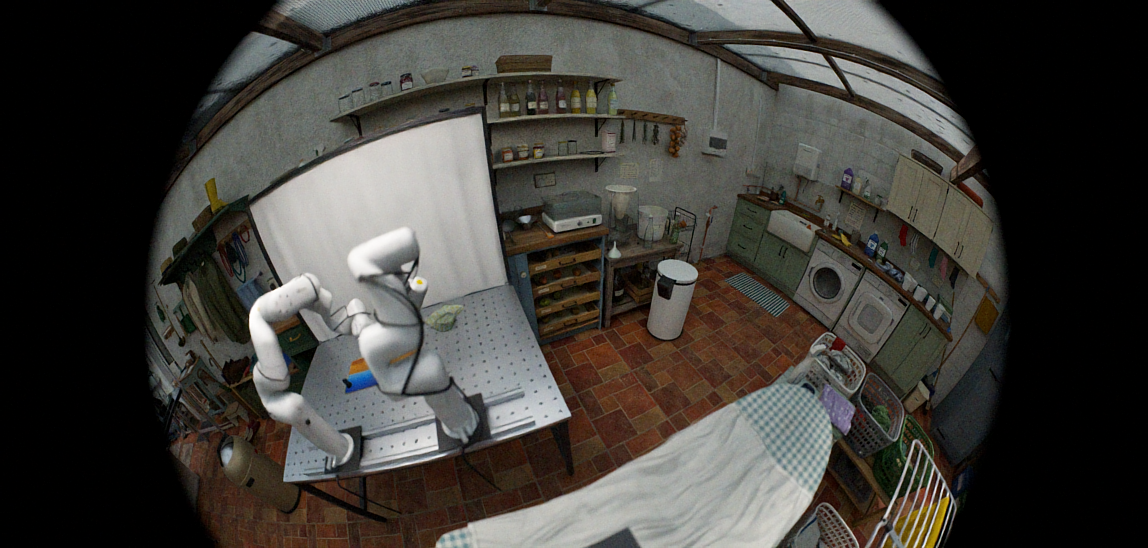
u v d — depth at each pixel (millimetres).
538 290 1701
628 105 1621
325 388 821
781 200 2520
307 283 474
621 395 1703
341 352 998
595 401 1675
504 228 1620
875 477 618
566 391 1743
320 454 585
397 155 793
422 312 1231
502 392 838
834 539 602
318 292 518
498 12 849
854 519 677
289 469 487
